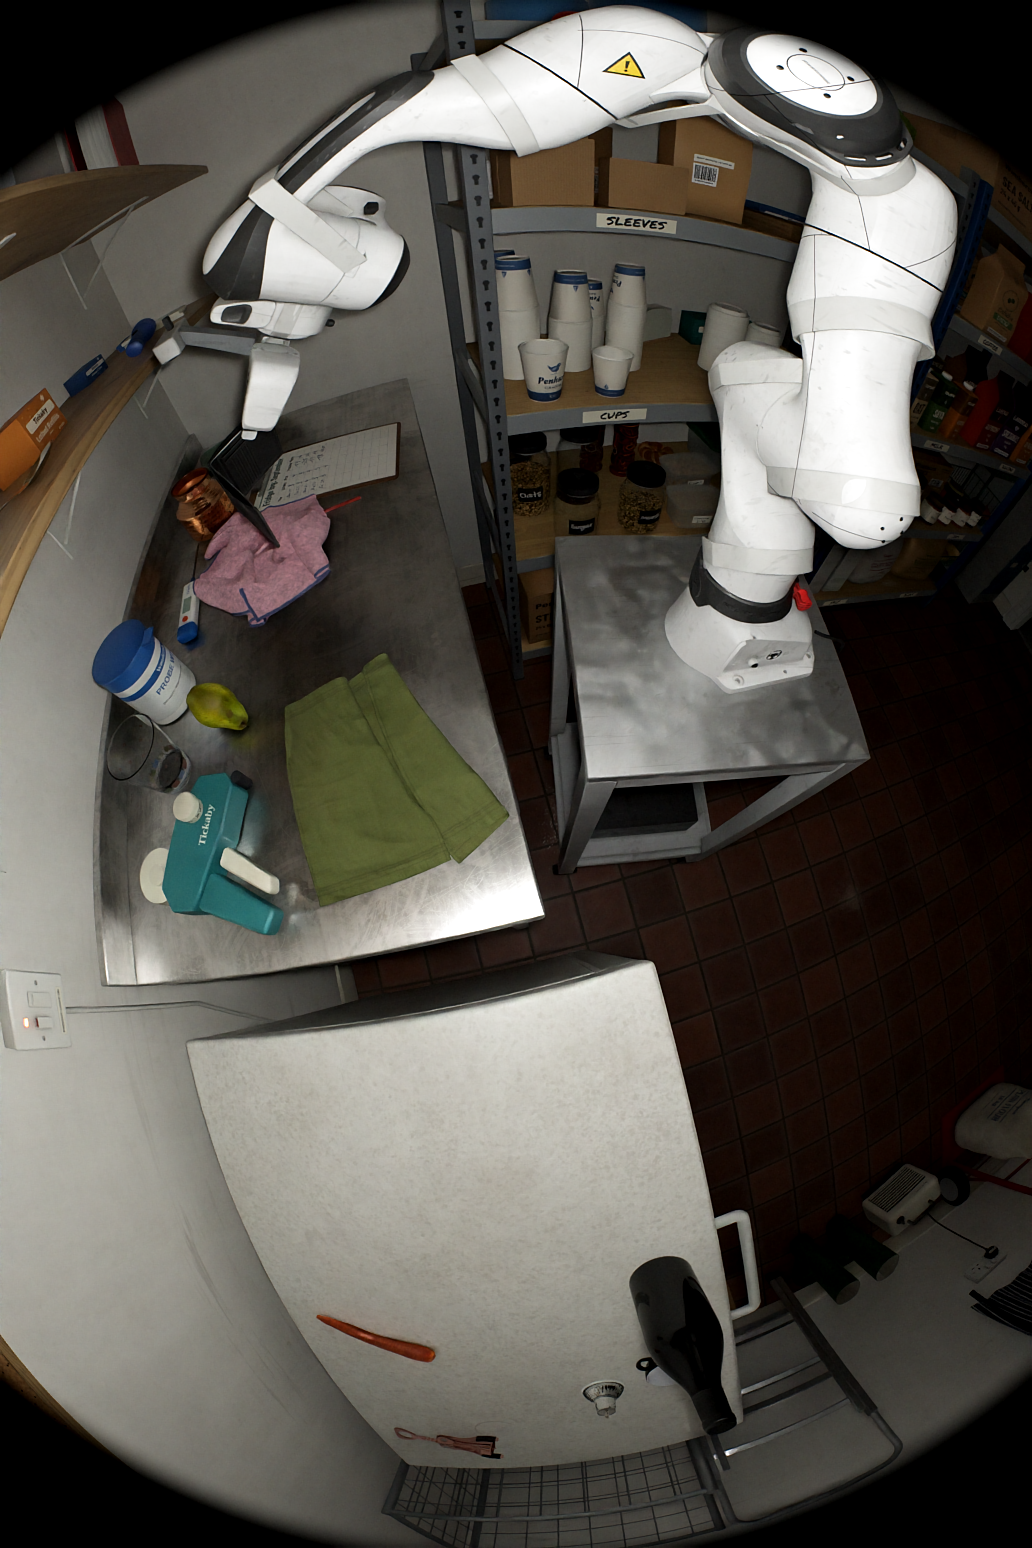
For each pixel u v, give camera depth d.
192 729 0.606
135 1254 0.239
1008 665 1.583
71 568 0.489
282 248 0.175
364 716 0.584
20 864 0.356
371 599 0.659
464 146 0.219
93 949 0.445
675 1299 0.282
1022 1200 0.501
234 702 0.574
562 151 0.246
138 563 0.668
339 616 0.652
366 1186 0.428
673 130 0.205
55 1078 0.295
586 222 0.362
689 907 1.347
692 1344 0.206
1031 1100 0.709
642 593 0.644
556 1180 0.428
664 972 1.289
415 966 1.328
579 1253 0.388
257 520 0.473
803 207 0.425
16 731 0.380
